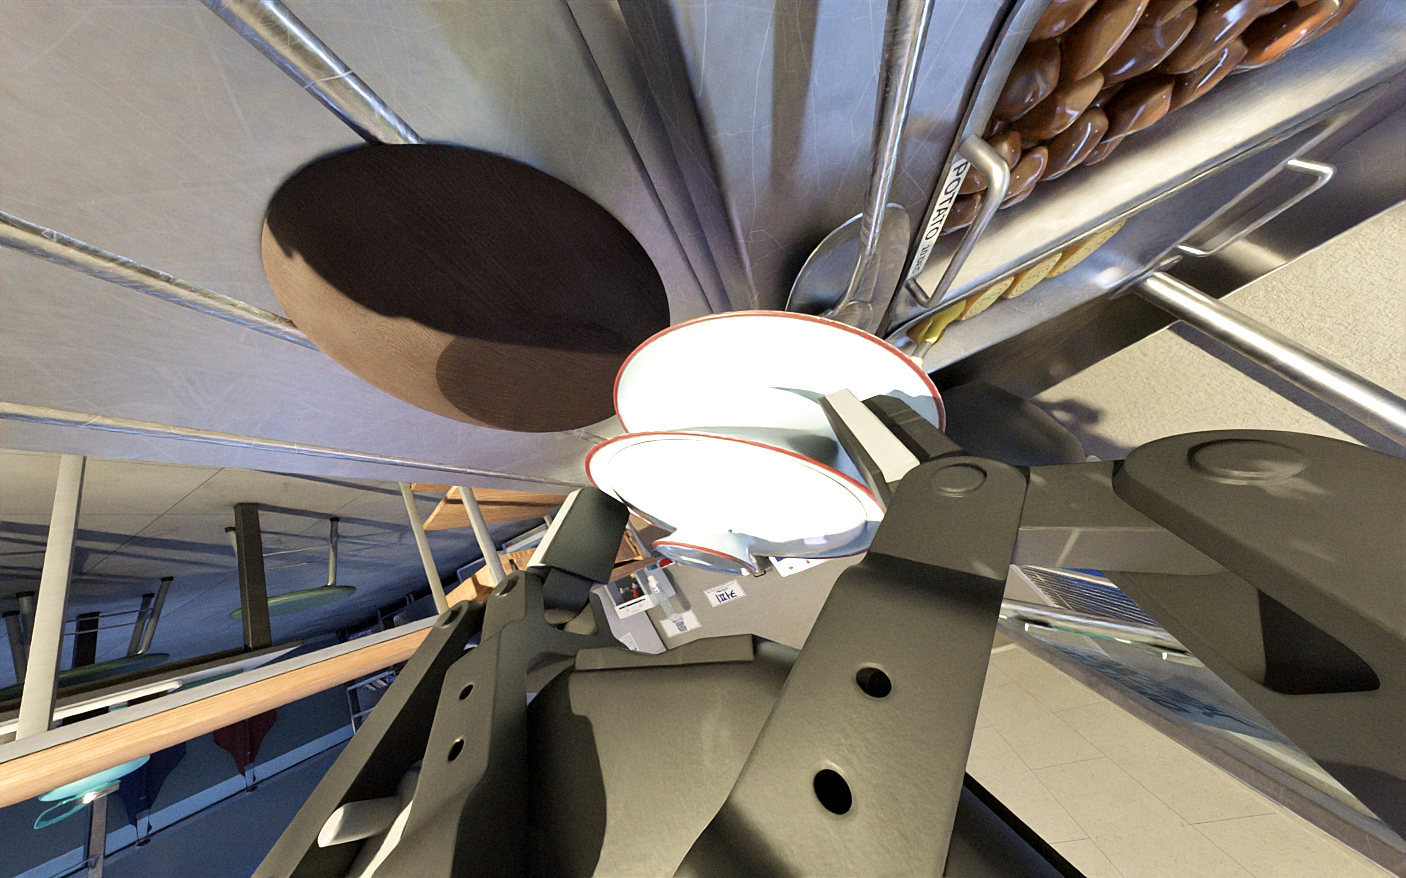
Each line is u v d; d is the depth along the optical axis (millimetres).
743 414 80
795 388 108
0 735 662
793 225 129
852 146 109
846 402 63
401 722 57
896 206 128
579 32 92
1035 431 423
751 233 125
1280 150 227
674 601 2973
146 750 482
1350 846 110
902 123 88
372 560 2160
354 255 102
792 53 82
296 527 1451
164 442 158
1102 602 1037
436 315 114
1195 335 408
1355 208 259
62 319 106
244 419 163
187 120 81
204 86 78
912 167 125
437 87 91
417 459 246
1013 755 1433
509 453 288
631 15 81
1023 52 121
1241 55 147
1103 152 191
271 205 98
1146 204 211
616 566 1130
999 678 1928
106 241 94
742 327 86
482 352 130
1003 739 1528
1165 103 157
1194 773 1119
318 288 108
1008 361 516
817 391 107
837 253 150
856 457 56
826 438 82
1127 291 379
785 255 142
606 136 114
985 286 234
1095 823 1091
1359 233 279
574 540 87
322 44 79
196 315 118
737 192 109
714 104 85
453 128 99
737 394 89
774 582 2723
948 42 92
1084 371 554
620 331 148
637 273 147
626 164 124
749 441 62
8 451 730
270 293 120
